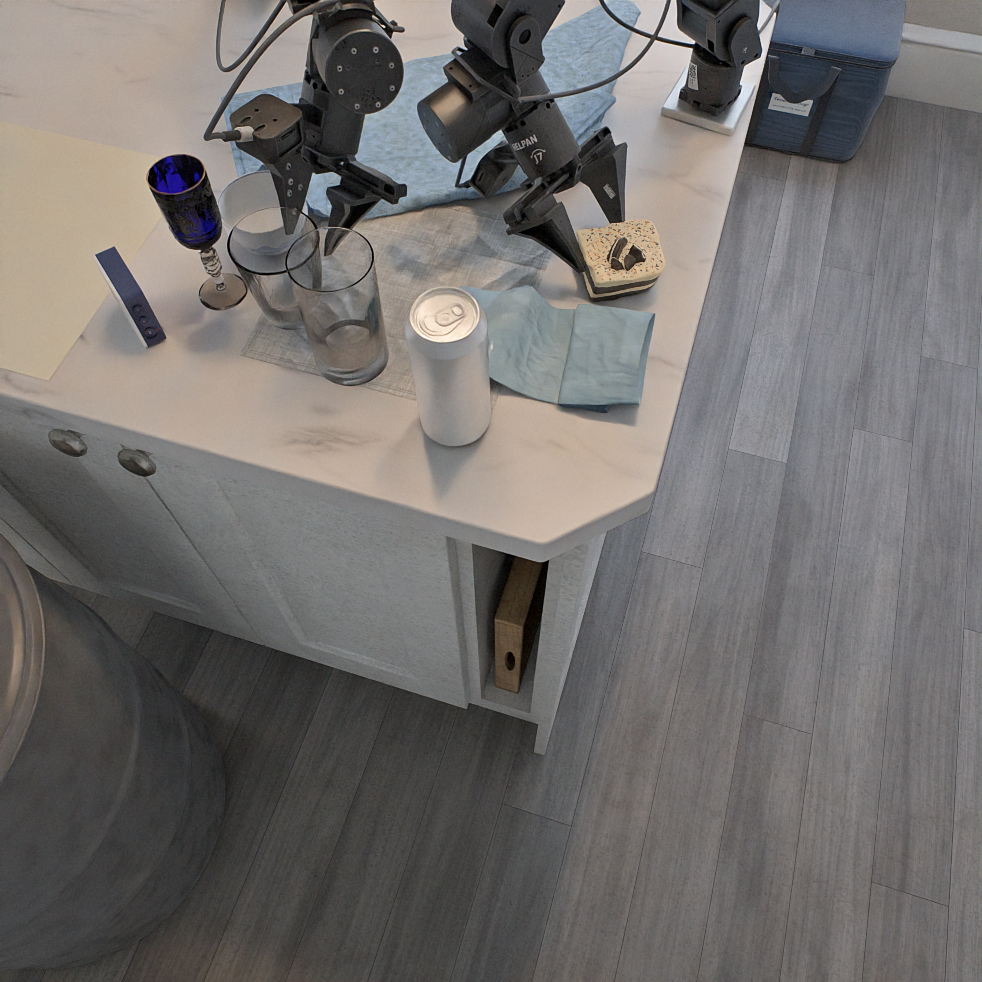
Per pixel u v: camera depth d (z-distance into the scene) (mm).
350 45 655
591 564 1604
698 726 1579
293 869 1468
